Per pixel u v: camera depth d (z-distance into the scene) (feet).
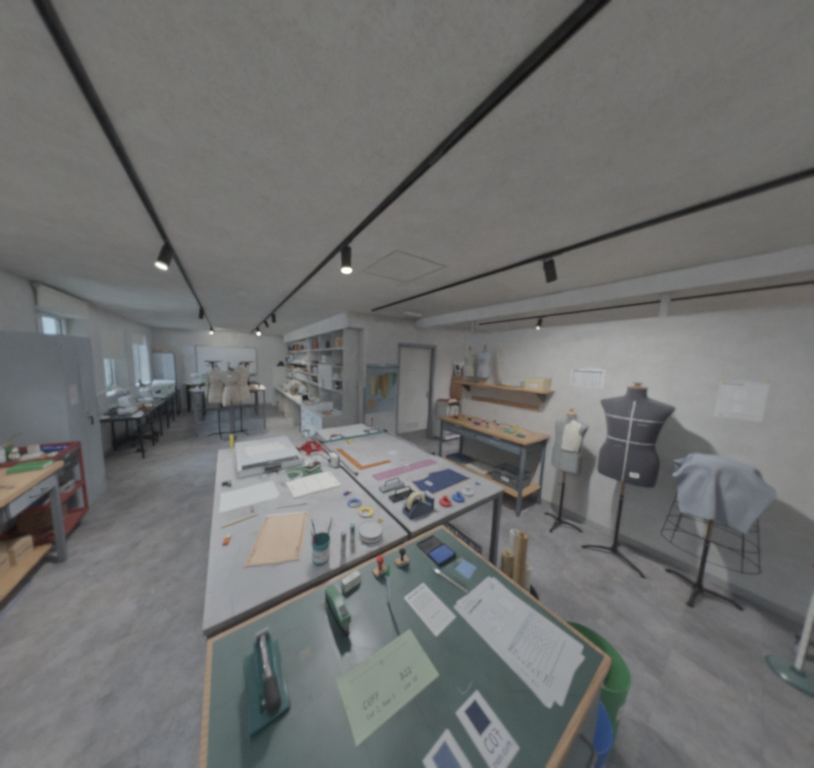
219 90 2.429
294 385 22.647
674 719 3.950
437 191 3.805
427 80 2.301
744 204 3.945
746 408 5.933
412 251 5.921
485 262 6.476
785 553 5.590
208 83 2.369
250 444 7.056
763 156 3.044
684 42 1.990
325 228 4.963
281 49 2.094
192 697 4.078
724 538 6.280
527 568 4.558
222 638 2.420
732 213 4.182
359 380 14.730
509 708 1.976
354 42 2.037
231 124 2.782
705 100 2.419
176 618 5.295
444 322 13.754
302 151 3.124
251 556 3.313
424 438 17.934
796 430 5.424
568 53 2.077
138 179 3.649
